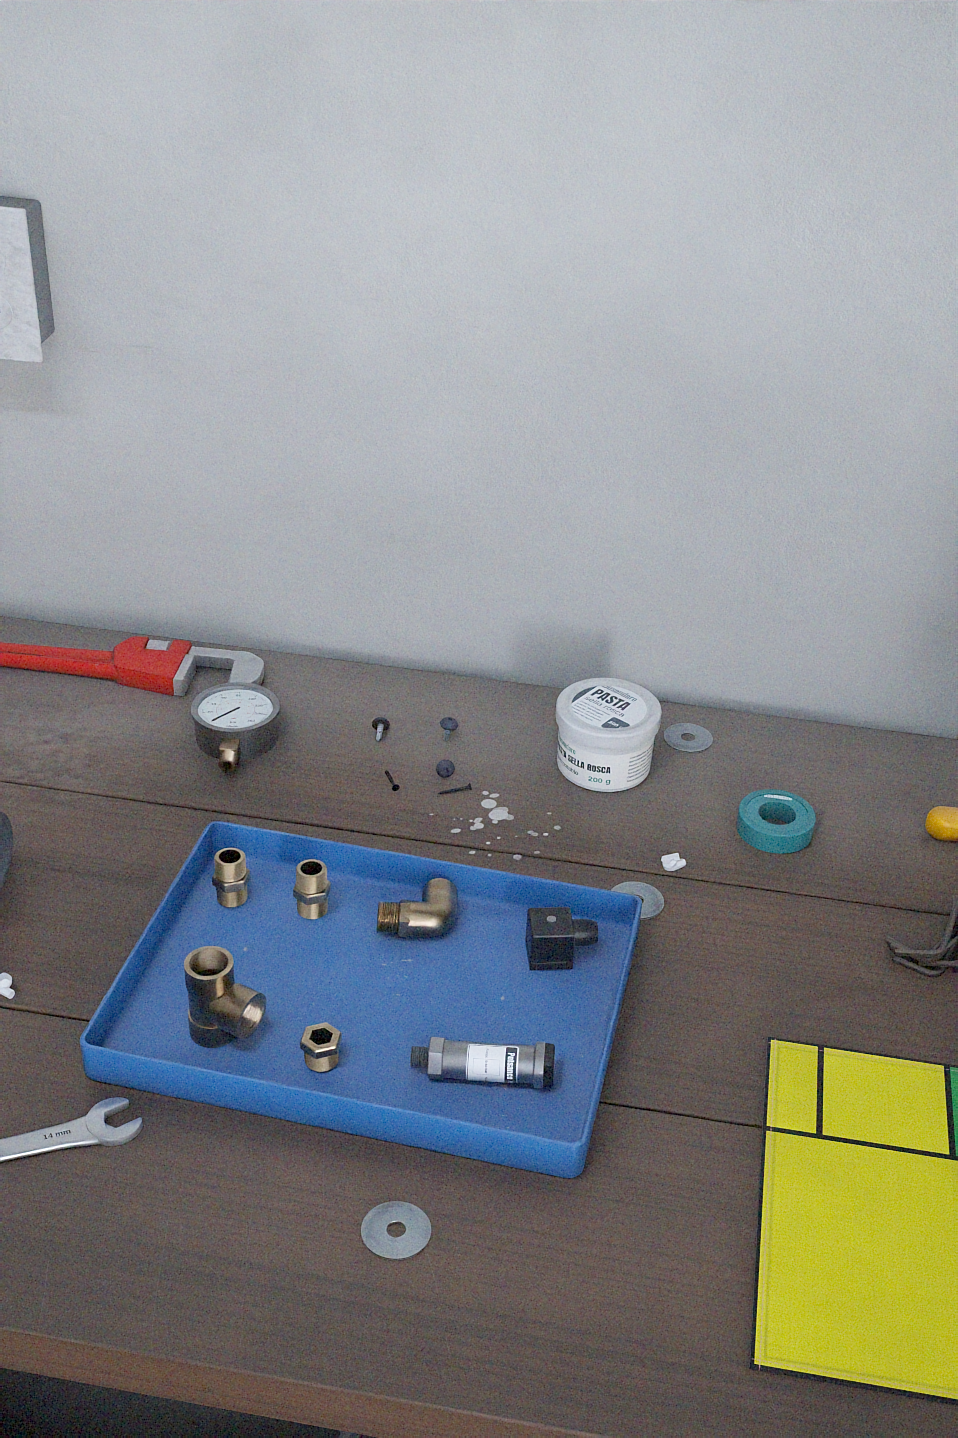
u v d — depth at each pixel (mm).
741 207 1145
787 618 1315
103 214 1227
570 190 1158
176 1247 903
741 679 1353
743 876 1176
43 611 1435
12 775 1238
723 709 1345
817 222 1142
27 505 1379
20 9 1155
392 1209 927
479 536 1322
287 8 1124
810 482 1248
